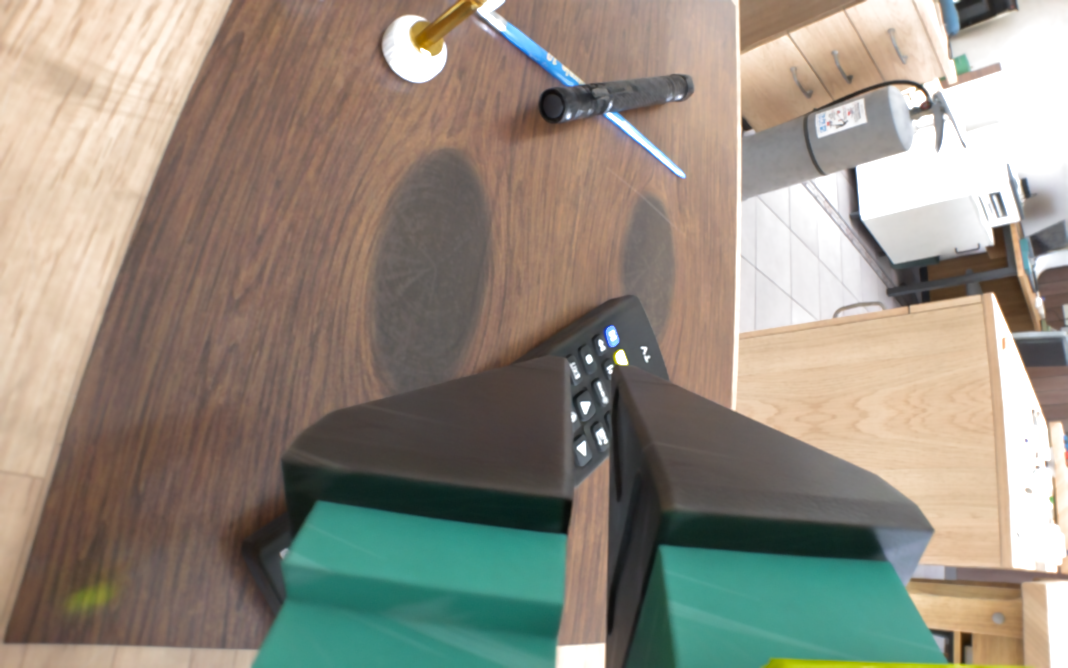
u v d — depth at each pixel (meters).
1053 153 2.859
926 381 1.160
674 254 0.322
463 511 0.052
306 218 0.177
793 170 1.849
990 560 0.983
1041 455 1.621
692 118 0.359
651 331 0.264
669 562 0.051
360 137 0.194
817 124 1.758
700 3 0.395
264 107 0.171
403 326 0.198
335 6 0.192
